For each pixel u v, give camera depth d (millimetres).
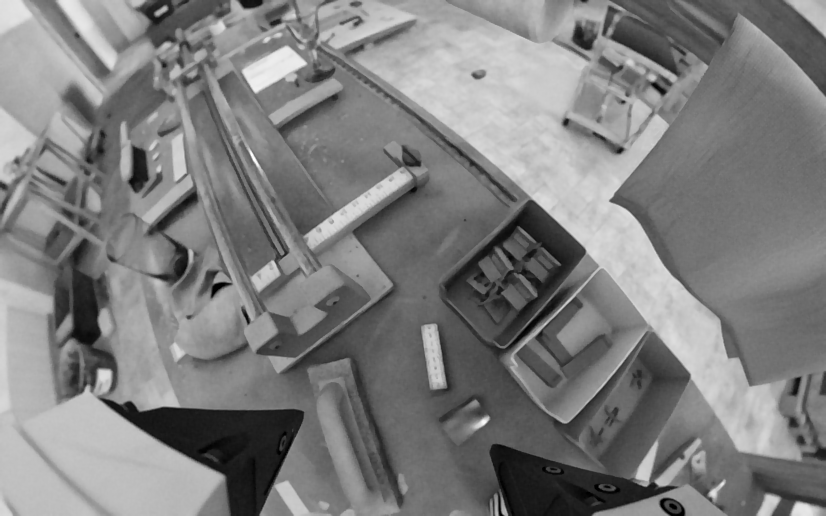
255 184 293
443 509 249
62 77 1491
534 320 340
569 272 293
